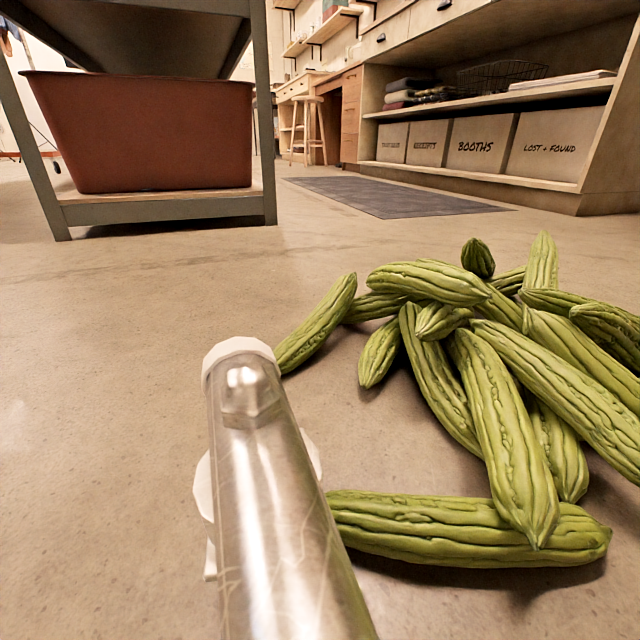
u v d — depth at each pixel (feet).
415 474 0.784
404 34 5.684
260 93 2.574
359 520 0.597
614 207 3.849
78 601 0.557
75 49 3.674
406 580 0.591
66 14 2.725
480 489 0.750
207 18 2.856
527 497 0.538
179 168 2.844
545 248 1.278
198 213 2.864
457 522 0.575
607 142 3.307
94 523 0.675
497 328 0.938
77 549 0.630
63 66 15.971
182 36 3.341
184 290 1.751
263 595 0.172
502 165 4.862
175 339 1.315
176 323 1.432
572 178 3.900
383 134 7.640
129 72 5.031
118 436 0.878
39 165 2.334
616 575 0.595
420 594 0.572
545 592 0.573
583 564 0.612
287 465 0.243
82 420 0.928
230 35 3.317
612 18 4.409
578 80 3.496
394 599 0.565
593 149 3.322
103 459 0.814
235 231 2.921
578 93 3.686
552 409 0.811
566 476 0.689
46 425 0.909
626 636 0.518
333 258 2.252
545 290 1.014
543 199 4.008
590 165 3.381
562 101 4.368
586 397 0.731
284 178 7.235
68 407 0.973
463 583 0.586
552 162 4.108
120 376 1.105
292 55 16.630
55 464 0.799
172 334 1.349
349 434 0.892
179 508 0.706
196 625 0.532
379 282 1.202
